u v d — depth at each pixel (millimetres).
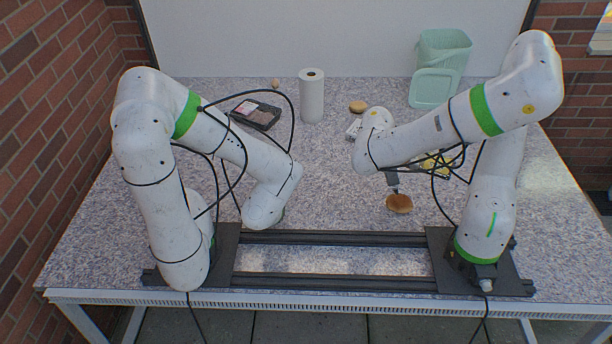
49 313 1634
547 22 1988
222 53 2119
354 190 1559
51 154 1634
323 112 1944
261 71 2180
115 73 2126
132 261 1353
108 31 2053
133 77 848
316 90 1759
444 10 1908
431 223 1430
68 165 1743
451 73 1811
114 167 1701
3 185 1392
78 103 1809
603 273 1264
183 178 1639
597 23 1980
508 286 1191
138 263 1346
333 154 1717
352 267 1308
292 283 1228
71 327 1778
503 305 1200
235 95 939
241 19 1989
